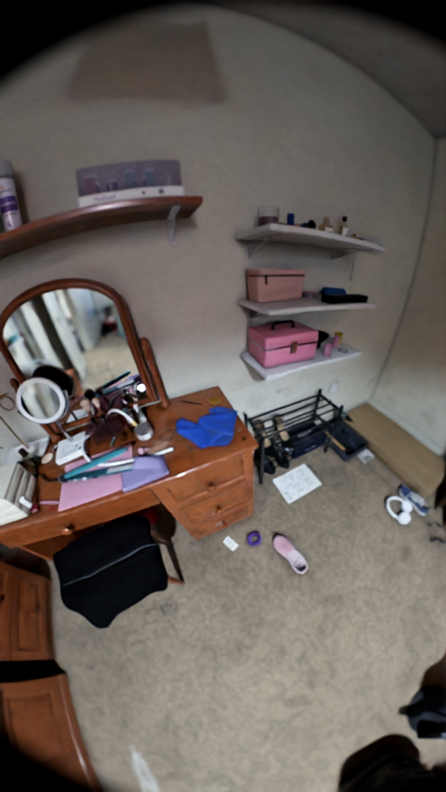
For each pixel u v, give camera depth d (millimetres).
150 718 333
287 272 694
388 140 511
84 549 588
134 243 519
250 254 705
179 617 737
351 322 1193
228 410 835
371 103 363
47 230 302
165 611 753
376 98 342
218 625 720
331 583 856
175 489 651
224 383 1036
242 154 454
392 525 1062
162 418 805
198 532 951
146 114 266
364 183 653
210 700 440
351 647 597
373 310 1220
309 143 478
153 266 591
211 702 433
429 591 718
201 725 341
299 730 321
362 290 1072
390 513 1103
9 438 624
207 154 421
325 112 390
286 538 1034
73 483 543
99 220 371
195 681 505
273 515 1185
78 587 494
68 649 495
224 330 863
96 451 660
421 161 618
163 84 208
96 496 516
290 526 1125
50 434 666
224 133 386
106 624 433
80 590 485
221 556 996
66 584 499
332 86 301
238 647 641
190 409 848
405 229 909
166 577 564
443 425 1339
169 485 616
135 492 547
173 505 696
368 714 328
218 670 553
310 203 654
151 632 663
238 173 497
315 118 405
